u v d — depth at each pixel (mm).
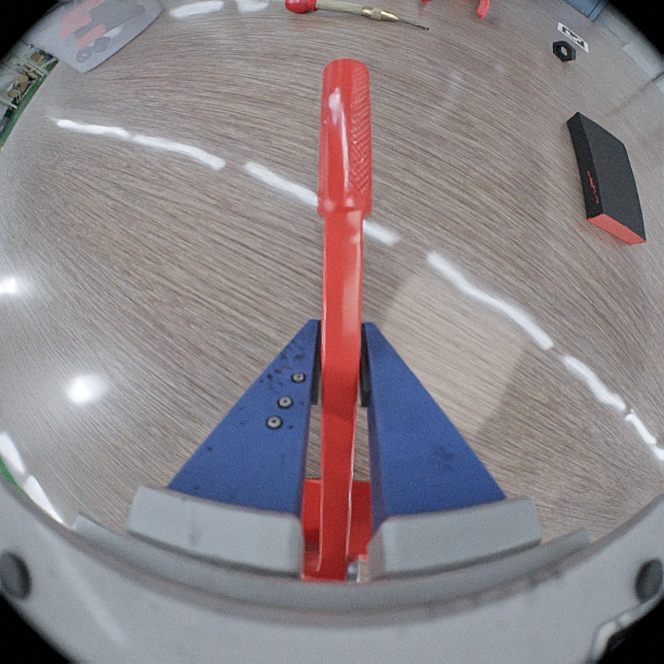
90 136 165
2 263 179
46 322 172
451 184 152
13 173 177
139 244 163
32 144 174
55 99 171
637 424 146
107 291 166
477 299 153
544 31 133
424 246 154
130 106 162
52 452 178
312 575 78
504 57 142
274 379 71
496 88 146
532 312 151
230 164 158
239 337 161
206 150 159
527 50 139
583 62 131
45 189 170
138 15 145
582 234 146
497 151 149
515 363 153
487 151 149
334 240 72
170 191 161
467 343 154
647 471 144
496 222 151
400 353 156
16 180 176
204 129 159
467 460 51
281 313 159
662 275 139
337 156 67
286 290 159
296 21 152
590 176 131
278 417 60
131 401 167
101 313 167
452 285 154
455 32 144
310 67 153
